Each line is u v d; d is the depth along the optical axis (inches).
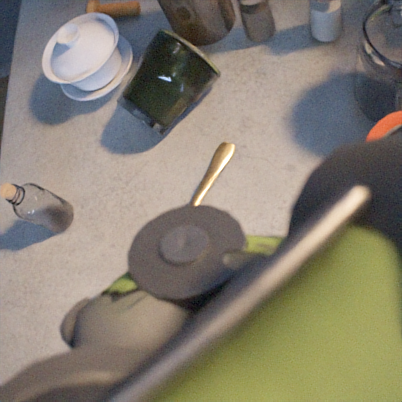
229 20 18.47
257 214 16.15
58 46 17.78
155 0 21.08
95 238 17.81
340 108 16.44
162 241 2.07
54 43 18.81
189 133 18.01
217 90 18.27
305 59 17.53
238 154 17.09
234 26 19.09
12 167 20.39
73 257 17.85
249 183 16.60
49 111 20.75
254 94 17.70
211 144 17.57
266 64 17.99
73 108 20.32
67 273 17.71
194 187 17.21
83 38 17.36
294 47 17.86
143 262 2.02
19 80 22.22
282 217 15.84
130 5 20.31
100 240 17.71
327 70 17.09
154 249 2.07
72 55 17.33
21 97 21.73
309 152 16.28
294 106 17.03
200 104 18.29
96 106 19.92
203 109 18.17
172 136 18.20
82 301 2.10
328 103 16.65
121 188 18.16
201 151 17.60
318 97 16.85
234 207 16.49
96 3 20.54
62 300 17.40
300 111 16.89
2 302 18.26
